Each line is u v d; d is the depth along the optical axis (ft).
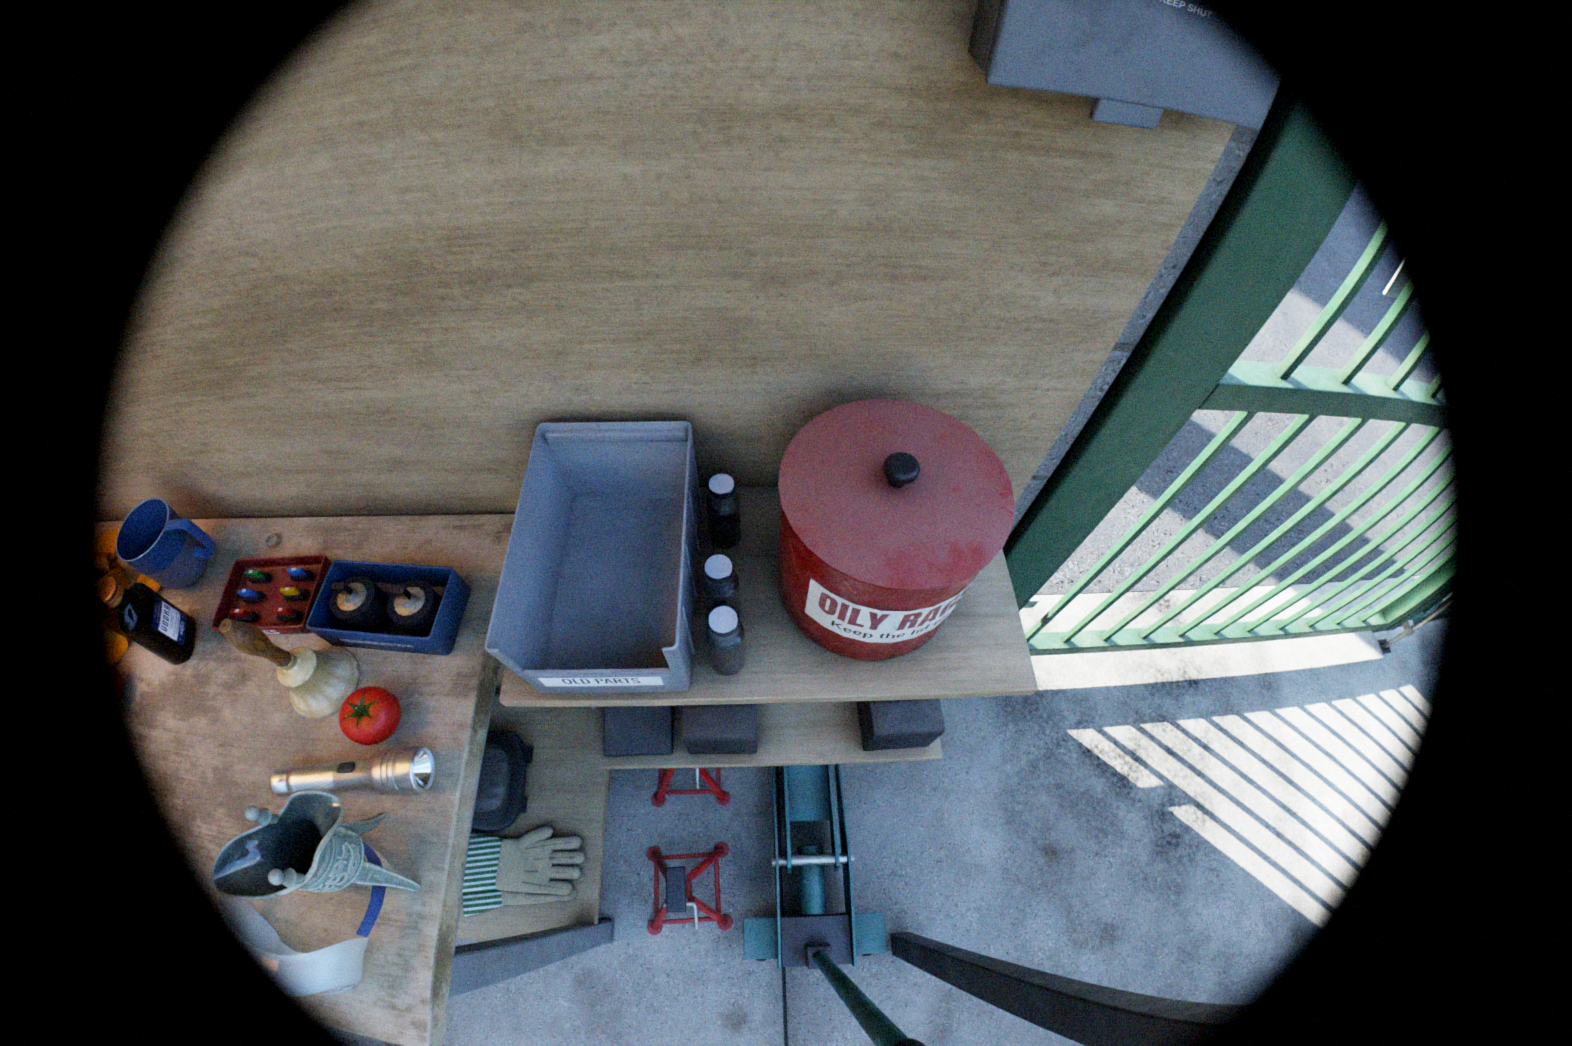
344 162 1.153
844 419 1.679
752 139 1.192
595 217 1.328
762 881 4.173
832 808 4.082
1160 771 4.617
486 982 2.004
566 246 1.387
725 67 1.067
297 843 1.398
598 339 1.637
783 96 1.119
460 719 1.903
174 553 1.950
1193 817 4.409
